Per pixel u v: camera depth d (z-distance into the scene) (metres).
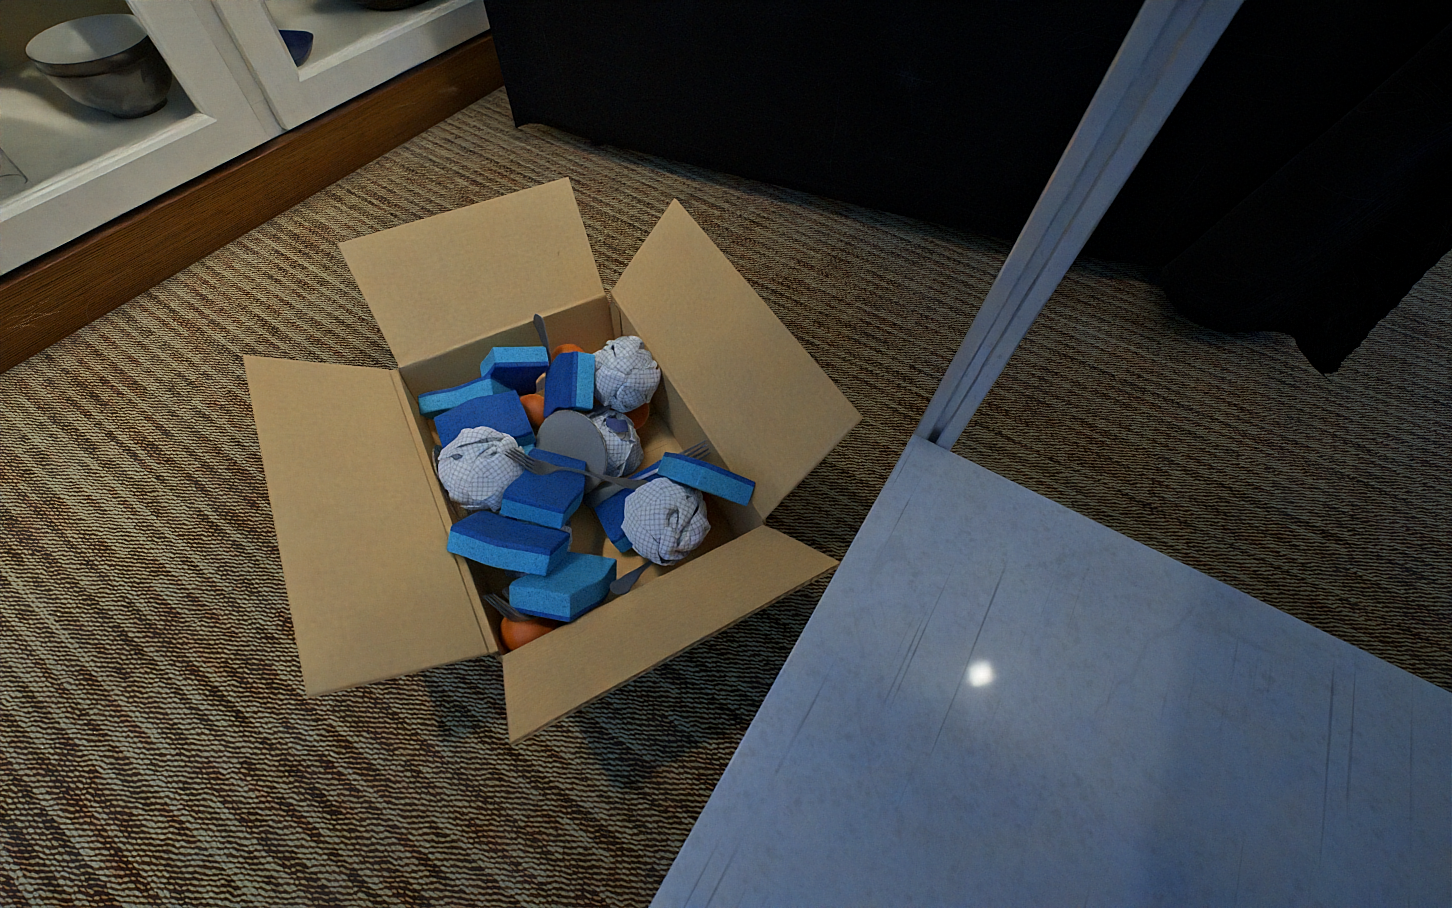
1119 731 0.406
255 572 0.697
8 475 0.762
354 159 1.114
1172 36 0.274
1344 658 0.434
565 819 0.569
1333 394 0.867
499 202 0.719
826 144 0.968
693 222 0.709
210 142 0.928
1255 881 0.361
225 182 0.962
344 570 0.518
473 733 0.608
